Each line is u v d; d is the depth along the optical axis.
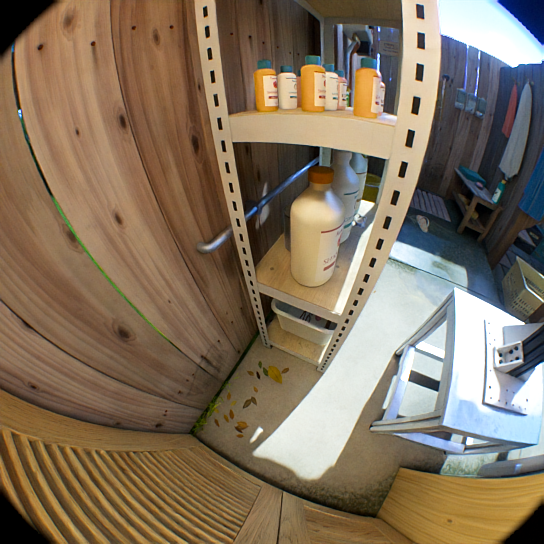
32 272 0.128
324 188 0.339
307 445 0.586
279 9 0.230
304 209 0.355
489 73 0.520
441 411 0.275
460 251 1.177
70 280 0.183
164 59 0.160
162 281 0.347
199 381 0.571
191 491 0.221
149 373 0.365
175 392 0.468
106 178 0.191
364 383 0.731
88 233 0.194
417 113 0.131
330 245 0.395
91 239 0.201
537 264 1.054
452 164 1.501
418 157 0.163
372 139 0.179
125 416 0.310
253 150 0.445
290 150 0.605
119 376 0.289
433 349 0.656
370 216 0.703
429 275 1.094
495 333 0.334
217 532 0.130
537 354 0.170
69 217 0.162
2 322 0.088
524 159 0.557
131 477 0.160
